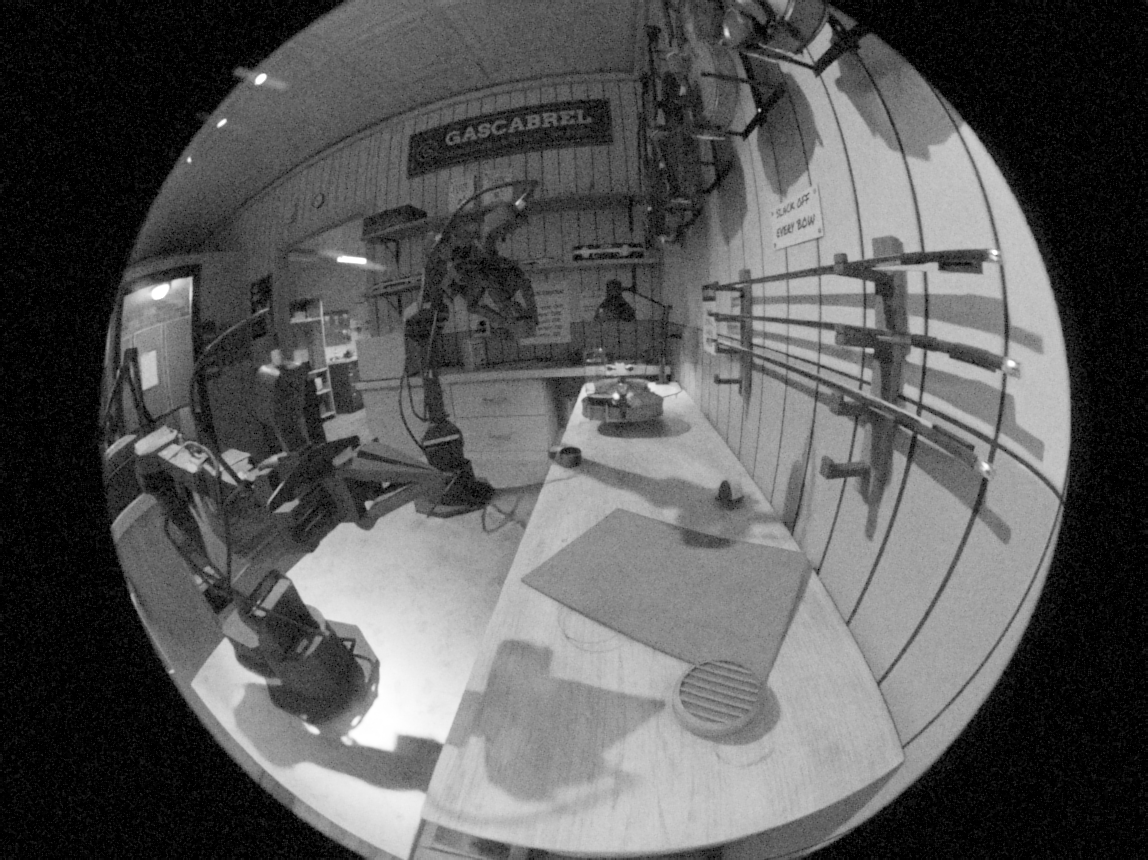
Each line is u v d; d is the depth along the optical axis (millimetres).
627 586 394
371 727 268
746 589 361
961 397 159
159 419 1744
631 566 429
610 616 347
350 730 252
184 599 402
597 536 497
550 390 1938
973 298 128
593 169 1760
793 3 60
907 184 162
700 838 105
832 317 352
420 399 1869
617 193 1562
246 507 223
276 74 471
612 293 1248
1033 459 75
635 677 275
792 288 447
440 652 413
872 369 267
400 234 1798
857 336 240
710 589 373
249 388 2292
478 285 445
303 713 241
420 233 1880
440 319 760
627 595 379
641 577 408
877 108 142
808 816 157
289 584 325
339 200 1859
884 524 259
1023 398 87
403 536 693
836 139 236
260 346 2248
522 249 1938
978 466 111
